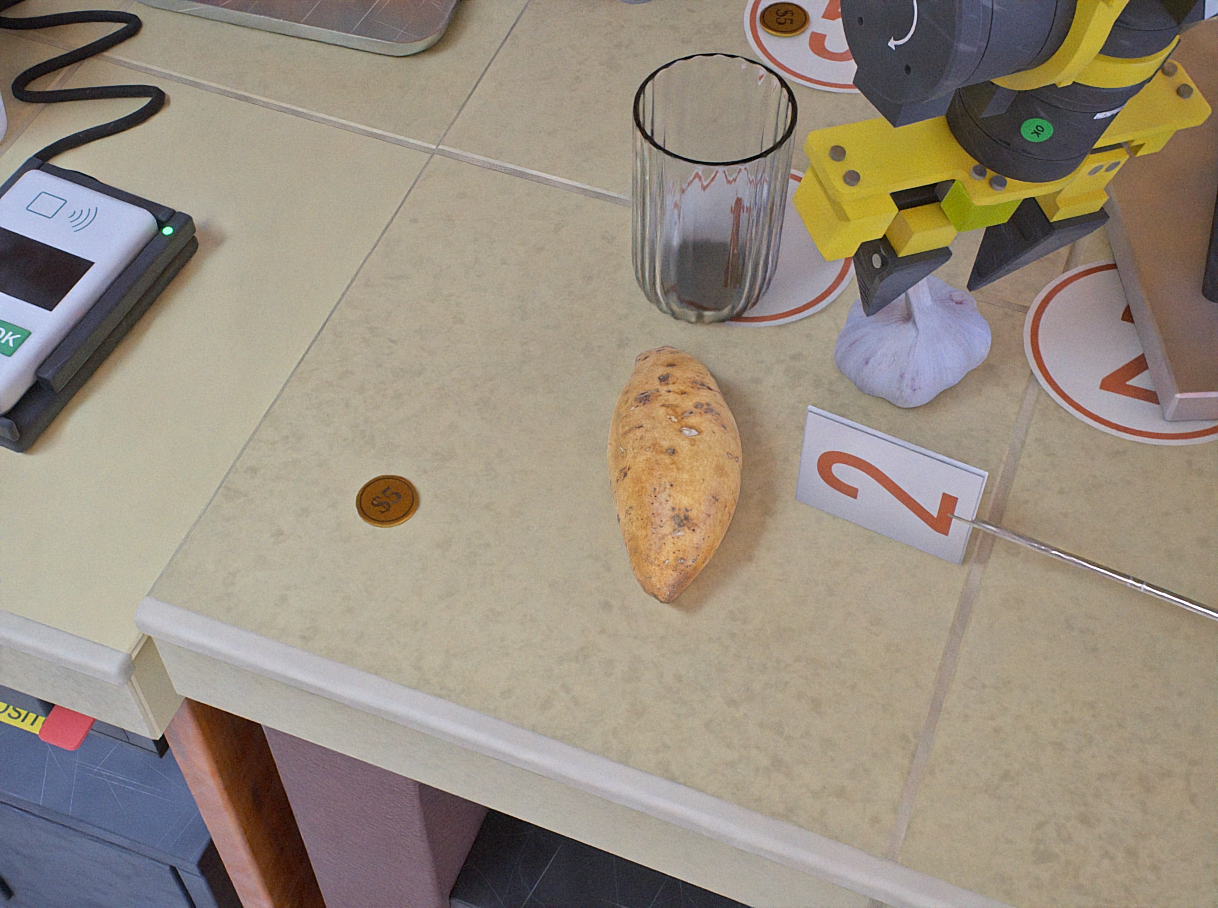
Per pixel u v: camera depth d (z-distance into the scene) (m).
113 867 1.163
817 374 0.712
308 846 0.886
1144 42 0.536
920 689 0.622
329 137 0.891
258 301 0.823
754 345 0.723
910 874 0.579
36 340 0.765
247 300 0.823
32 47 0.935
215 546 0.665
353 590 0.652
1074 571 0.652
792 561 0.656
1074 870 0.580
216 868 1.129
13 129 0.897
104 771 1.134
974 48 0.487
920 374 0.671
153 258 0.805
